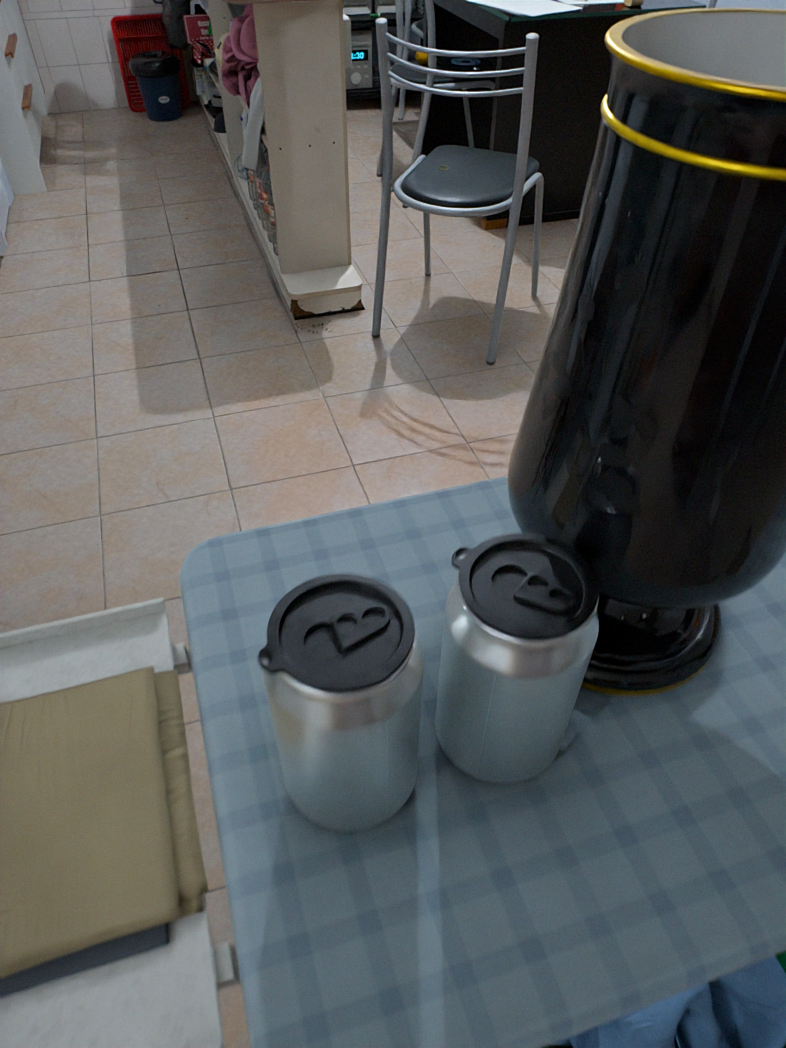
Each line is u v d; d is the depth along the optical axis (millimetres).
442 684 346
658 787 369
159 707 419
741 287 246
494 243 2810
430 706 402
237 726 393
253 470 1860
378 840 350
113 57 3860
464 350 2265
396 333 2334
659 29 278
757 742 387
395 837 351
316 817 342
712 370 266
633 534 319
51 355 2237
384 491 1808
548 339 332
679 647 414
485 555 319
